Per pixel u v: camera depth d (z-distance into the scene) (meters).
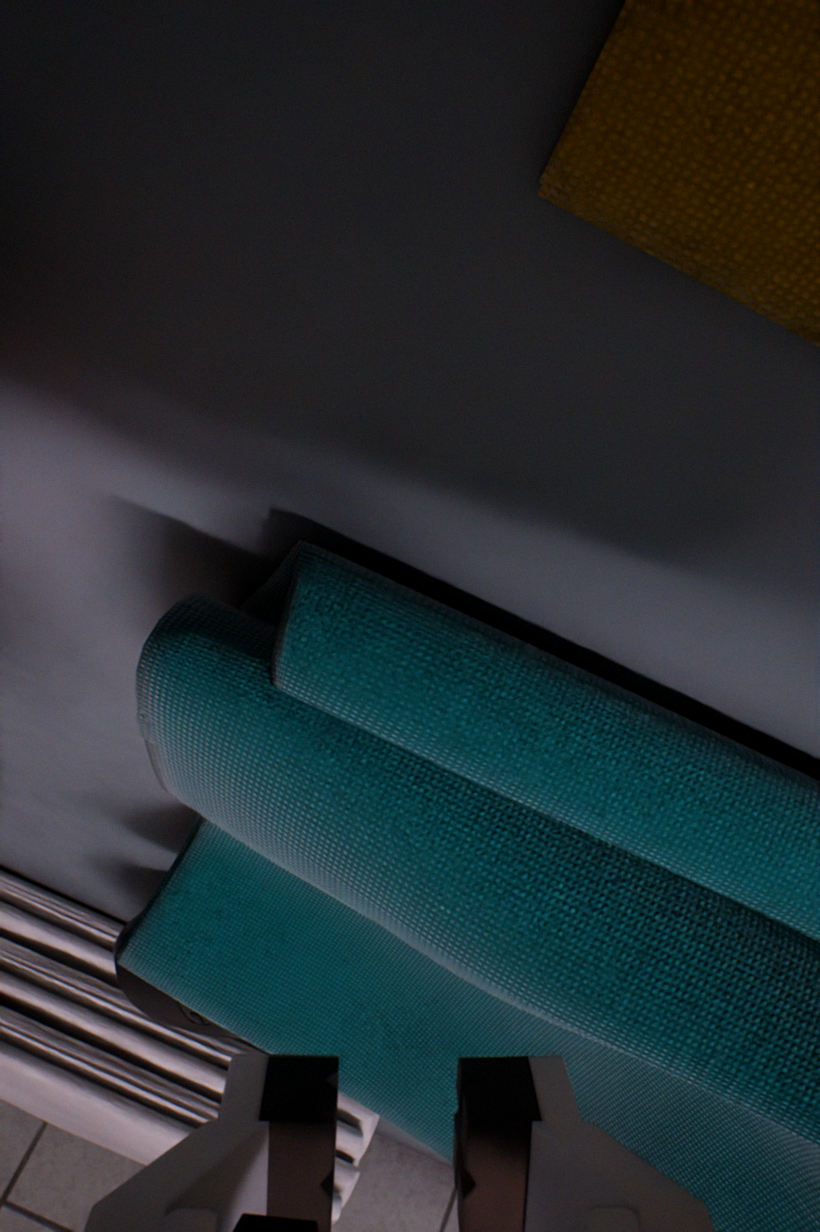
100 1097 0.579
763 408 0.181
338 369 0.210
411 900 0.246
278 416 0.228
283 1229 0.112
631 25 0.135
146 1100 0.587
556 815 0.244
